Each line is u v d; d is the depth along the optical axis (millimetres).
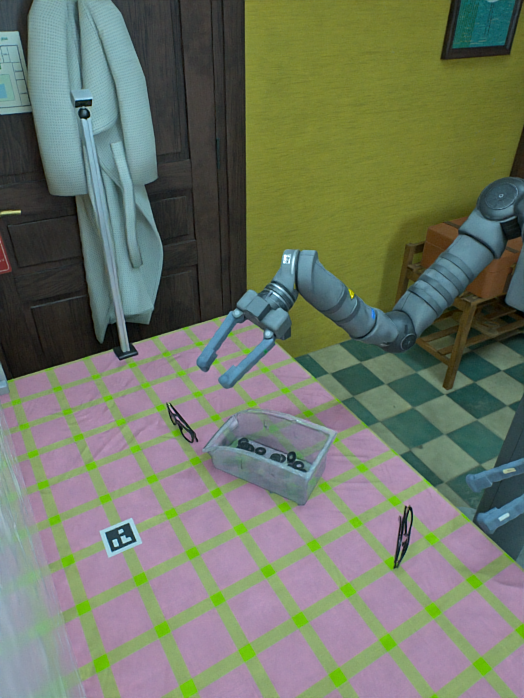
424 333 2949
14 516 641
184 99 1812
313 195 2272
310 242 2401
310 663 862
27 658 366
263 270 2353
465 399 2485
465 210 2800
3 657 284
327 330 2771
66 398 1404
